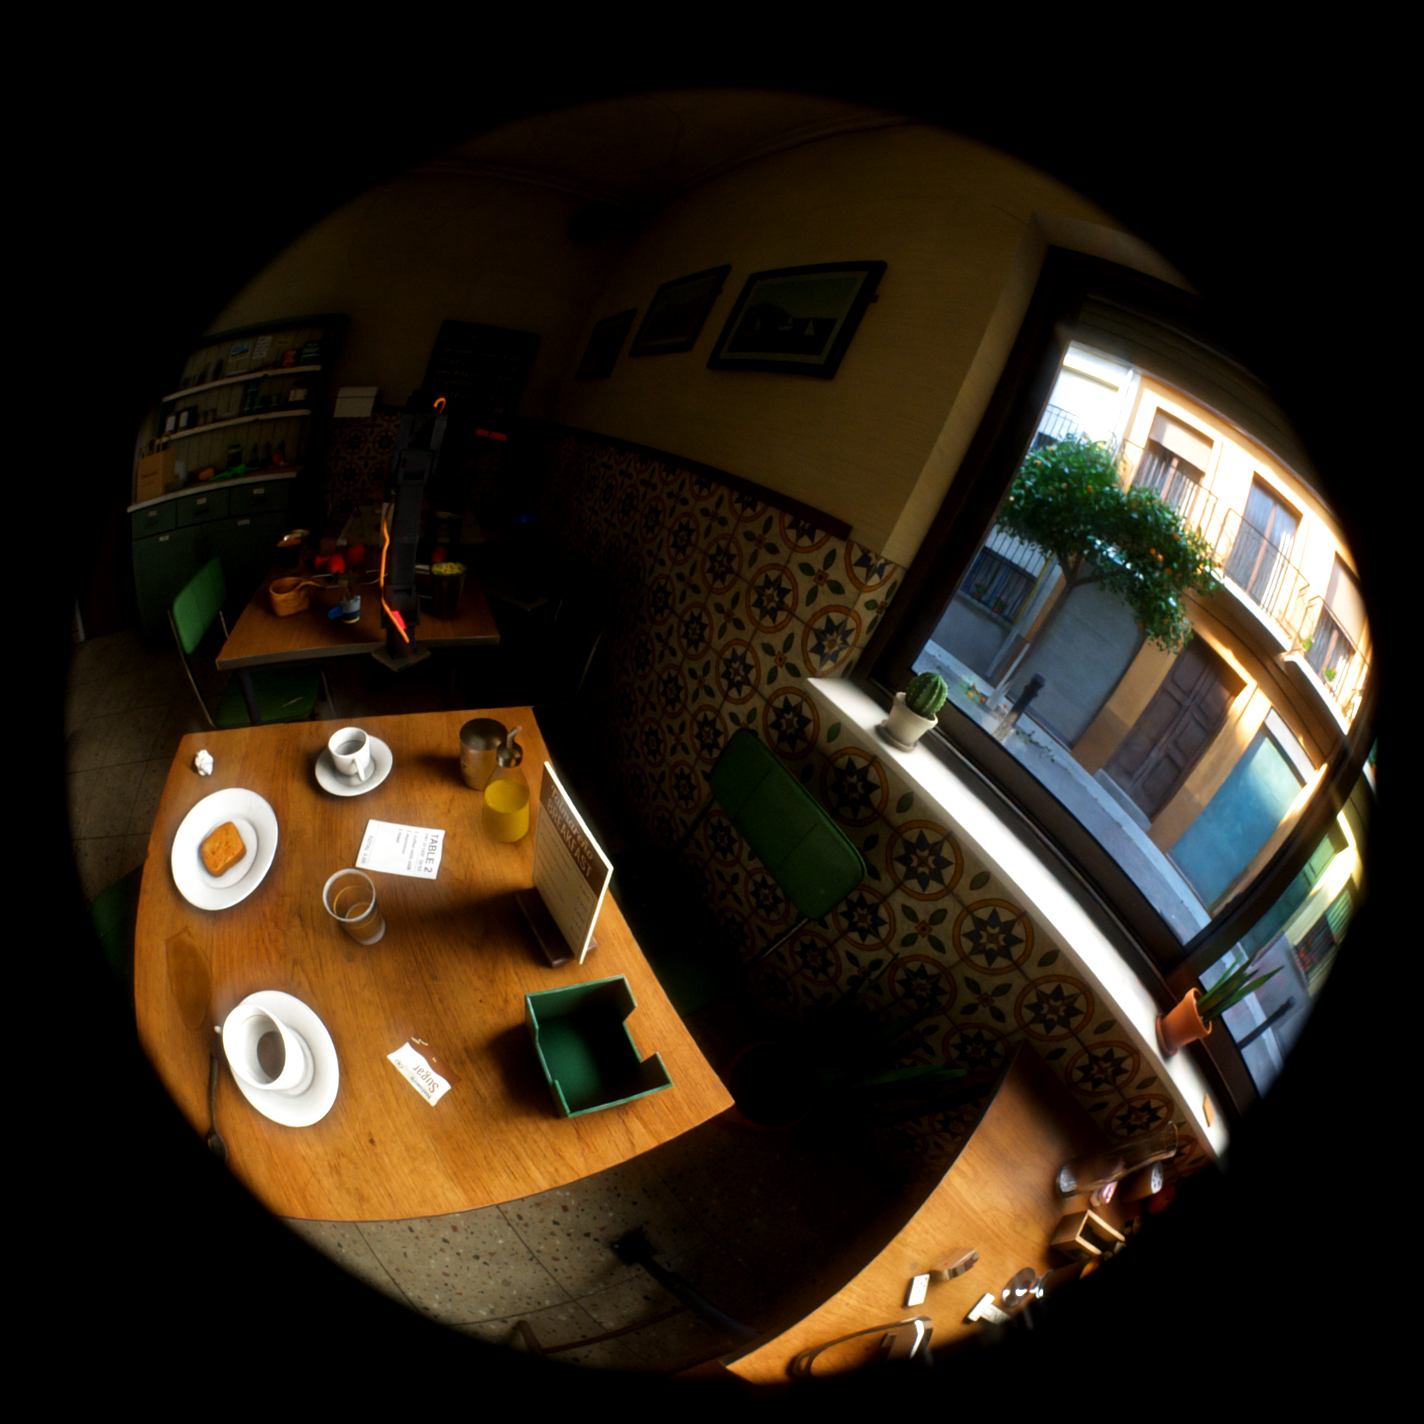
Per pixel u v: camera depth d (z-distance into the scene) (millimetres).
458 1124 224
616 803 1604
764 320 777
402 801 477
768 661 950
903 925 735
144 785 523
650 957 740
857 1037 659
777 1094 677
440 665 1847
